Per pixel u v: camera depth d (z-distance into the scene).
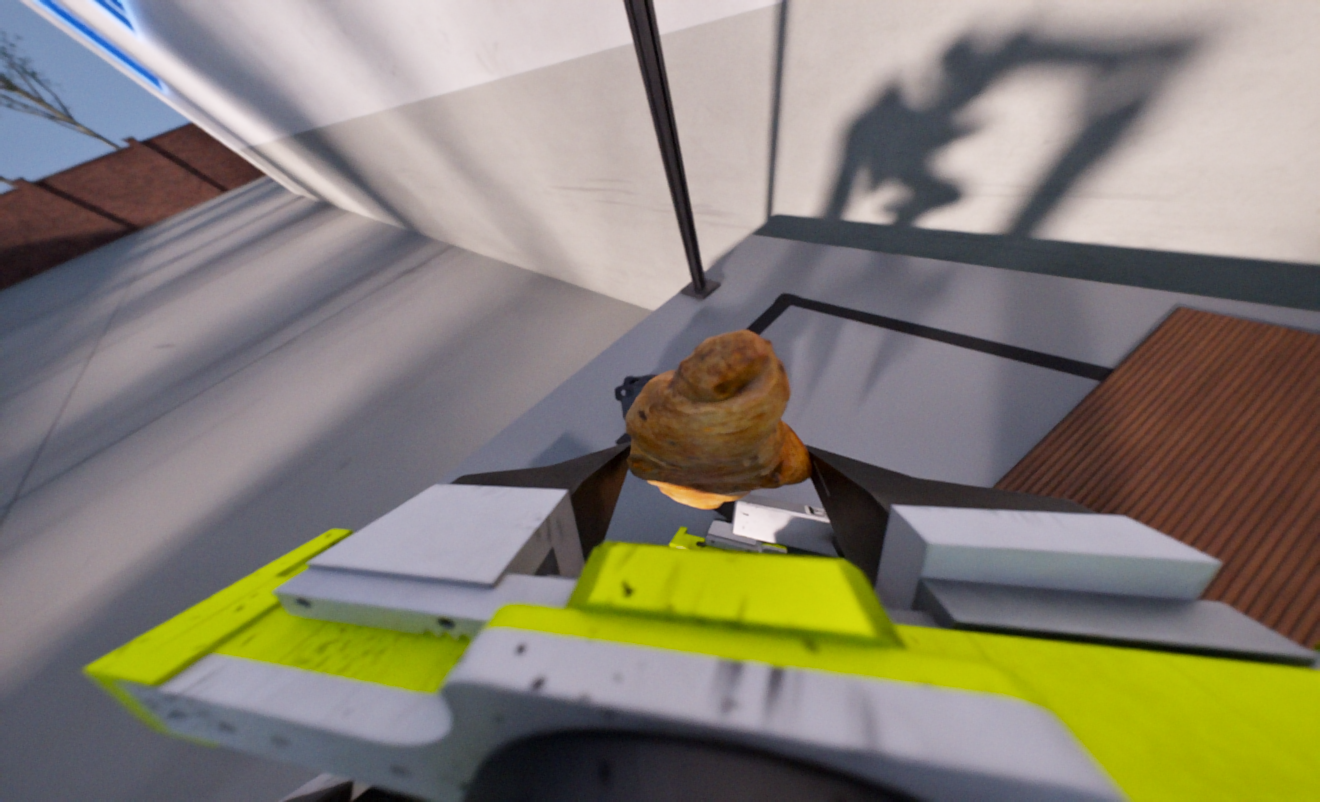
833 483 0.090
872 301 0.509
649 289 1.630
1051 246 0.568
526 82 0.904
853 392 0.424
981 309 0.452
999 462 0.337
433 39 0.959
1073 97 0.419
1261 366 0.329
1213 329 0.361
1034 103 0.441
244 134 4.624
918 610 0.054
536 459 0.483
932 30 0.435
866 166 0.619
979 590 0.050
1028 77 0.425
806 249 0.629
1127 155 0.435
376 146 2.027
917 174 0.585
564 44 0.744
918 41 0.450
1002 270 0.484
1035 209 0.536
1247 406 0.312
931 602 0.051
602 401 0.520
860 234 0.746
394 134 1.714
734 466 0.086
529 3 0.706
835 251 0.604
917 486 0.072
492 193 1.675
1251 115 0.363
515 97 0.979
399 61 1.142
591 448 0.471
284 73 1.825
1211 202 0.431
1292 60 0.326
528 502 0.070
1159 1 0.337
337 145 2.489
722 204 0.895
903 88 0.499
